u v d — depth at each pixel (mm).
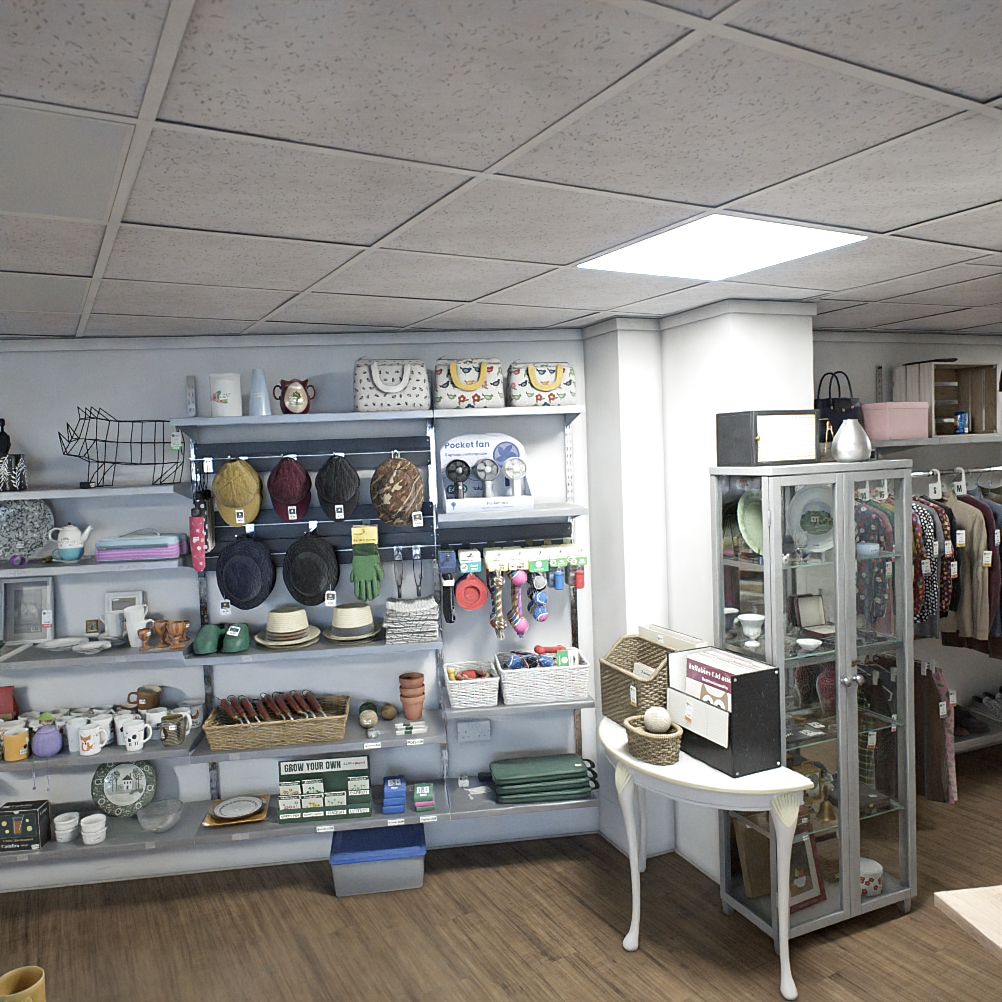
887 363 4195
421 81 1160
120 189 1567
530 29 1032
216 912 3201
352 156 1438
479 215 1830
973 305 3430
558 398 3327
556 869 3424
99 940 3046
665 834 3529
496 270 2404
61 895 3375
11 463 3094
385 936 2997
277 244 2022
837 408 3758
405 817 3257
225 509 3213
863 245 2279
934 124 1397
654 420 3435
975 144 1510
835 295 3035
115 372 3381
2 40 1009
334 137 1358
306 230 1907
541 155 1478
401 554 3530
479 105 1249
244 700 3409
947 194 1818
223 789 3519
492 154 1461
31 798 3421
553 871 3409
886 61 1162
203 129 1297
